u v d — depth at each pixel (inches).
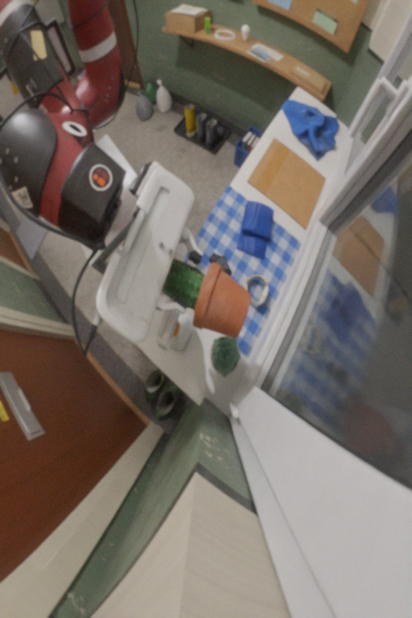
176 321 13.81
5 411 18.49
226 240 23.50
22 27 3.55
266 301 22.37
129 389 55.92
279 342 17.78
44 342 41.12
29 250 62.65
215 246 23.35
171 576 3.14
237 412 14.62
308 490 4.23
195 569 3.11
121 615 3.18
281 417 8.03
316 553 2.74
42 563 8.32
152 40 52.99
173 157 69.29
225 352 18.25
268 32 35.01
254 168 25.40
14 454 15.59
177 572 3.09
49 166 5.63
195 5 36.38
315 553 2.76
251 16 33.36
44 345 40.26
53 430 25.27
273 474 6.18
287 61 36.31
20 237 63.73
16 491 12.39
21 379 26.01
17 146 4.65
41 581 6.54
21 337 33.55
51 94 5.89
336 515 2.97
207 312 10.89
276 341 17.79
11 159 4.69
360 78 19.69
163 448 46.78
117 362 57.14
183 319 17.41
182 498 6.54
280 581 3.53
